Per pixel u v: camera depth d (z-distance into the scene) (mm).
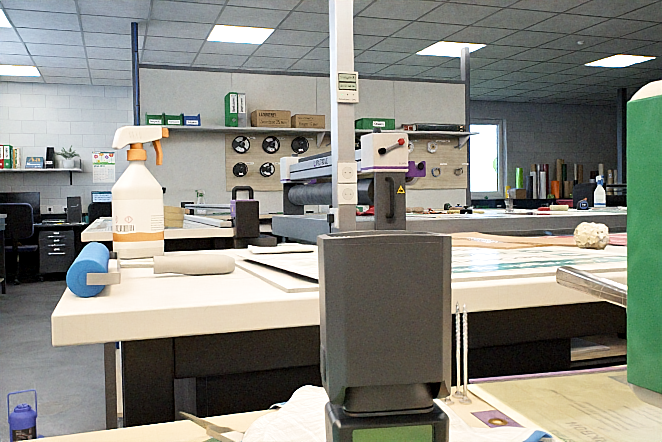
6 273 8639
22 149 8661
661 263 302
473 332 779
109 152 9021
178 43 6678
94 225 2674
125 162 9099
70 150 8718
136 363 641
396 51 7207
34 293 7090
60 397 3254
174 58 7373
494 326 788
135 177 1090
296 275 774
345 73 2606
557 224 3100
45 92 8735
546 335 814
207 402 695
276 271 822
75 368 3824
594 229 1122
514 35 6579
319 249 320
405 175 2855
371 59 7597
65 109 8823
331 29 2660
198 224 2732
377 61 7712
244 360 687
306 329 709
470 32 6432
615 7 5656
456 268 815
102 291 697
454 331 770
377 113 6678
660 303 303
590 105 11720
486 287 702
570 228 3126
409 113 6798
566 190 11114
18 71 7909
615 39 6820
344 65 2630
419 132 6539
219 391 699
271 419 505
